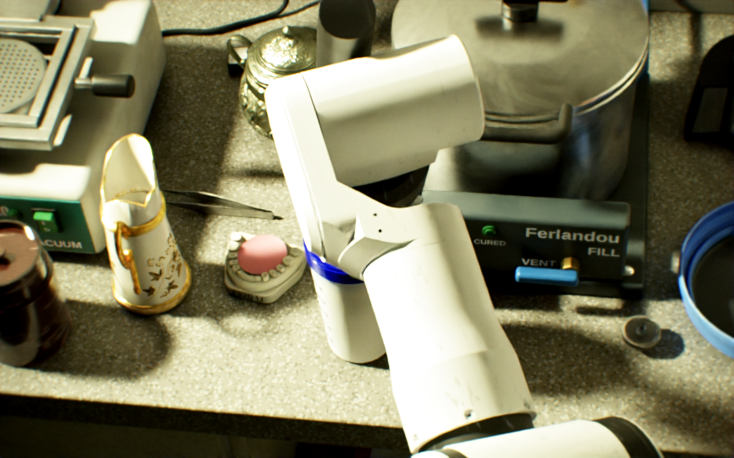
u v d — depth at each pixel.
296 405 1.220
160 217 1.228
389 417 1.206
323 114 0.825
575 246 1.230
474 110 0.840
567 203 1.223
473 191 1.266
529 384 1.220
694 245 1.287
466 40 1.215
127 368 1.255
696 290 1.271
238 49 1.495
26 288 1.200
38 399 1.248
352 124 0.827
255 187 1.385
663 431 1.182
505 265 1.263
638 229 1.297
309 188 0.808
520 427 0.766
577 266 1.237
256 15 1.548
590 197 1.287
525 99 1.178
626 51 1.208
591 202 1.222
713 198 1.342
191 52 1.516
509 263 1.260
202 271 1.321
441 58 0.839
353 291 1.154
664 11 1.514
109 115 1.324
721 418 1.187
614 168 1.290
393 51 0.851
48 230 1.295
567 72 1.189
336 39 0.841
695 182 1.356
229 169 1.403
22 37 1.358
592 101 1.180
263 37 1.383
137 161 1.236
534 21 1.221
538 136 1.154
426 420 0.767
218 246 1.340
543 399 1.209
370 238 0.797
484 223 1.224
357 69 0.839
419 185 0.912
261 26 1.536
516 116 1.175
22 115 1.270
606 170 1.277
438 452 0.720
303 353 1.255
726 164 1.369
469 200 1.231
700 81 1.339
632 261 1.274
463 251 0.804
